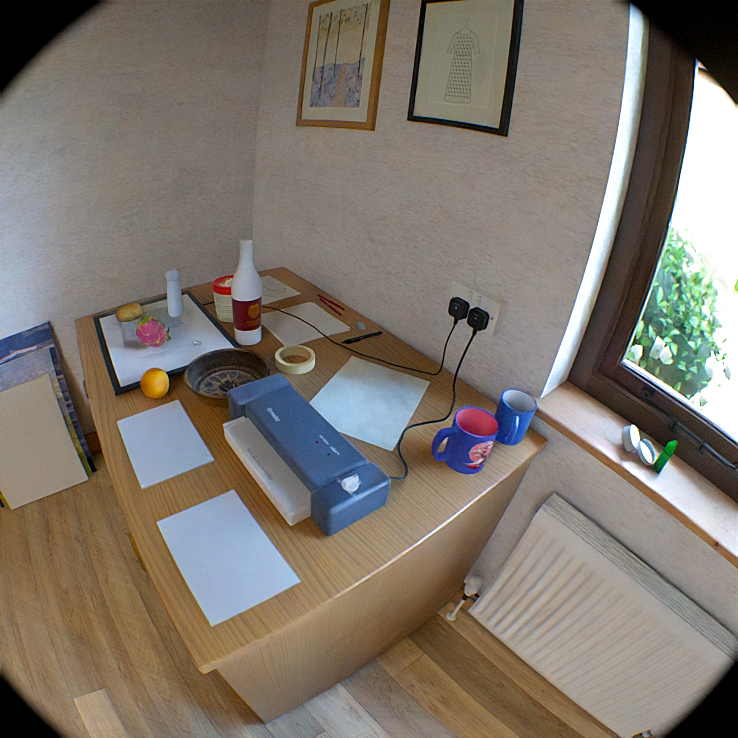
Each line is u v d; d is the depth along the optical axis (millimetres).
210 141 1415
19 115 813
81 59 849
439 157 909
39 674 820
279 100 1325
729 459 672
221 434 810
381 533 662
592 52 505
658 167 622
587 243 706
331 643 746
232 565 573
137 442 750
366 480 655
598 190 643
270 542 619
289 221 1525
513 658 1190
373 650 1072
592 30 476
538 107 660
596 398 940
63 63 809
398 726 977
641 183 668
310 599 548
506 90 679
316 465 670
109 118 1081
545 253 791
